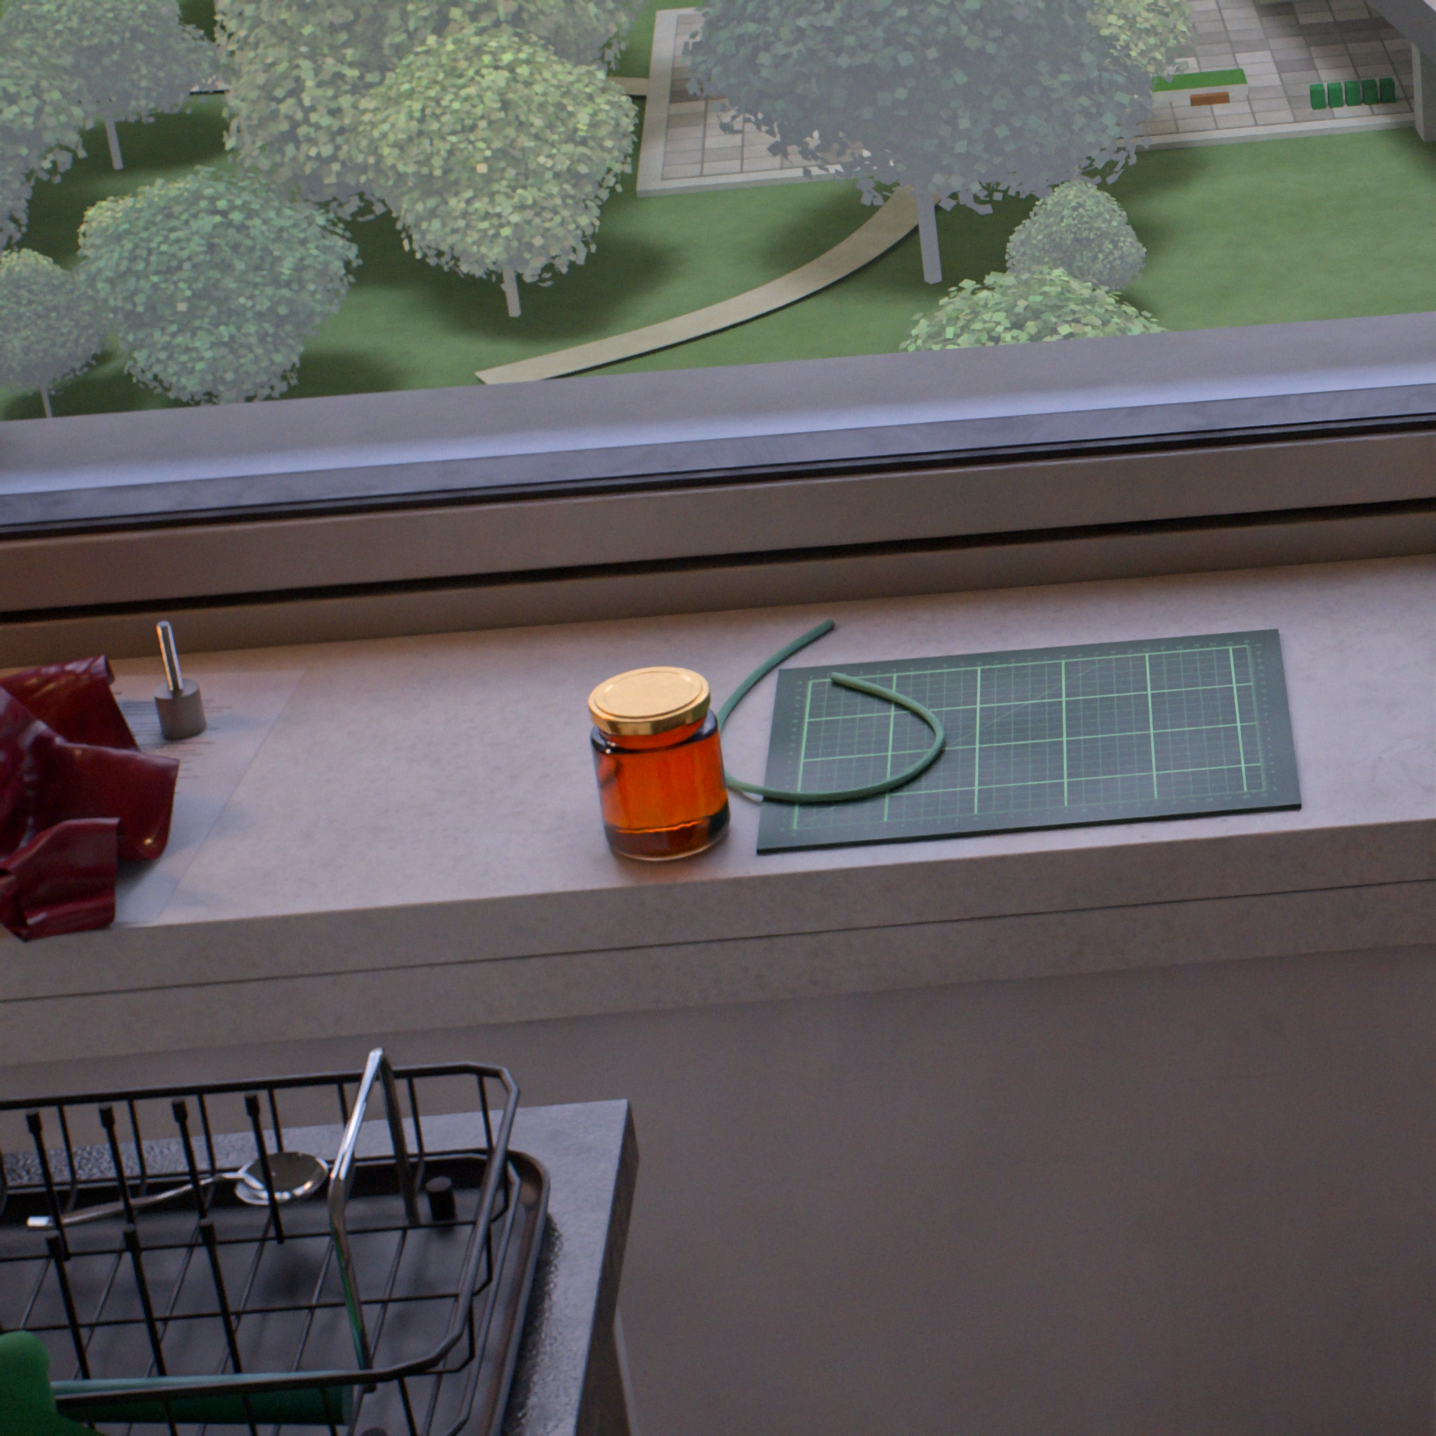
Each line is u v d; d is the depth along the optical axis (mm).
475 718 2318
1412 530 2451
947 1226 2265
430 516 2393
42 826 2203
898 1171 2246
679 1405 2303
